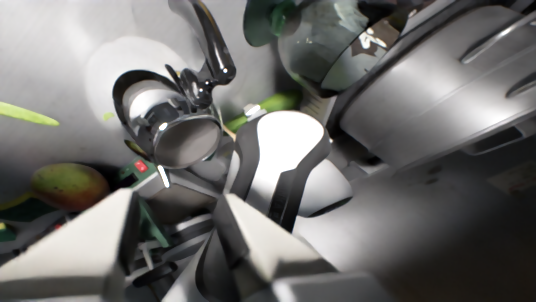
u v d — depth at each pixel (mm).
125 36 196
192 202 567
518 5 331
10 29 160
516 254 510
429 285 569
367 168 608
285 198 146
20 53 175
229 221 60
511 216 517
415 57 287
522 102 240
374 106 345
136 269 515
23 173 300
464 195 554
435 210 575
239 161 190
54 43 179
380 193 628
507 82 244
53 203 279
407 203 601
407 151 346
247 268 52
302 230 709
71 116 249
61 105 232
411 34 261
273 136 164
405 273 591
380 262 616
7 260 1368
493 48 249
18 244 502
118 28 188
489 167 539
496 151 536
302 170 157
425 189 587
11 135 239
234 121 380
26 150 266
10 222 401
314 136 166
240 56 273
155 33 205
